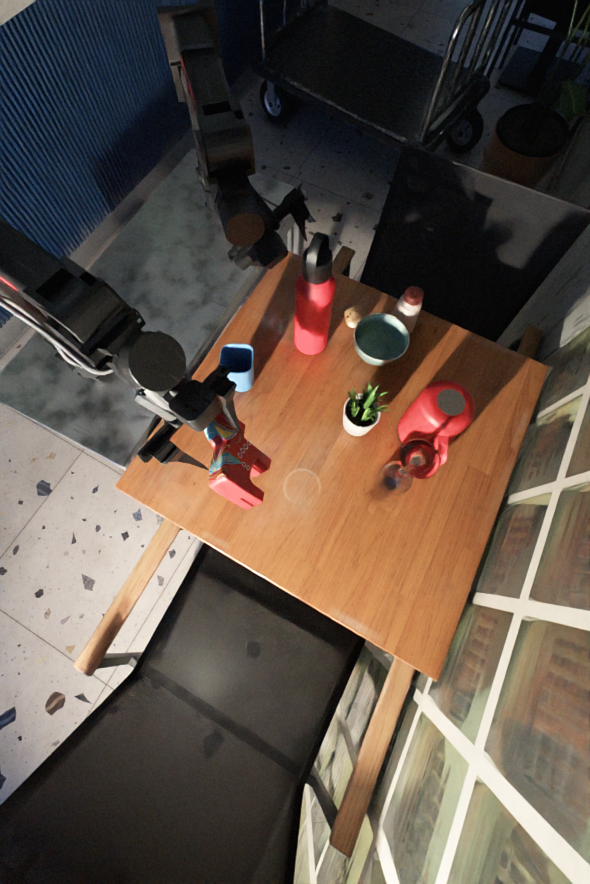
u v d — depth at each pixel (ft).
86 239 5.828
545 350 3.010
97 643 2.340
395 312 2.614
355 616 2.130
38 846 1.759
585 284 2.902
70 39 4.427
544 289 3.882
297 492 2.363
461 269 3.451
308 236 6.237
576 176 5.137
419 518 2.315
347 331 2.759
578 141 6.364
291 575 2.200
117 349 1.274
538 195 2.808
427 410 2.022
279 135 7.059
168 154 6.497
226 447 1.805
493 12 5.022
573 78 3.846
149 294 2.969
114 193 5.824
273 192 3.350
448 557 2.240
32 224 4.949
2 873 1.615
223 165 1.690
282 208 2.107
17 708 4.021
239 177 1.762
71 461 4.923
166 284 3.003
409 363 2.675
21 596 4.379
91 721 2.413
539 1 5.769
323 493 2.362
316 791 2.672
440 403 2.018
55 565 4.495
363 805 2.090
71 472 4.874
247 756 2.747
